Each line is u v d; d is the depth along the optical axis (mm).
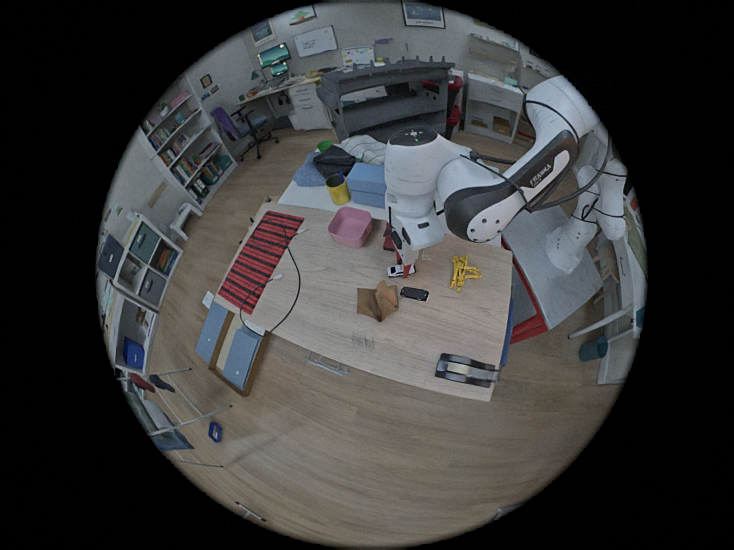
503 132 1849
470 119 2039
